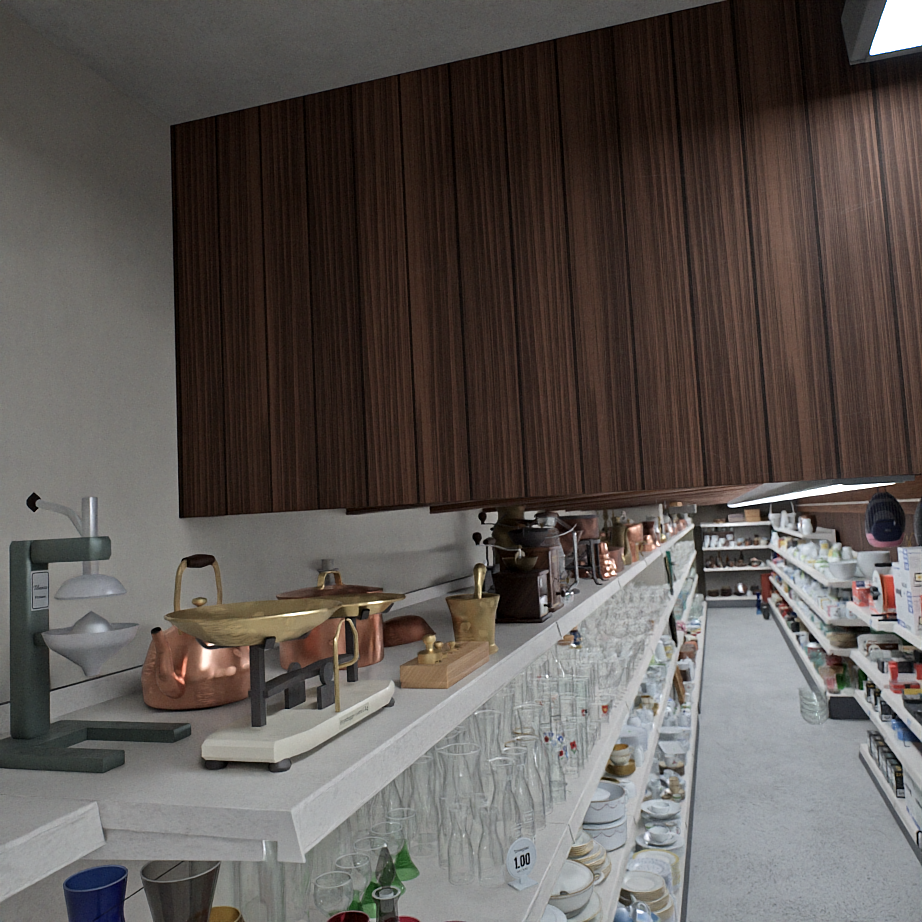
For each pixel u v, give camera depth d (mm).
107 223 1474
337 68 1499
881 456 1243
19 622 1025
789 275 1299
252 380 1579
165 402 1595
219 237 1622
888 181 1265
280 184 1588
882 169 1268
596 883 2381
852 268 1272
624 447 1359
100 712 1225
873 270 1263
